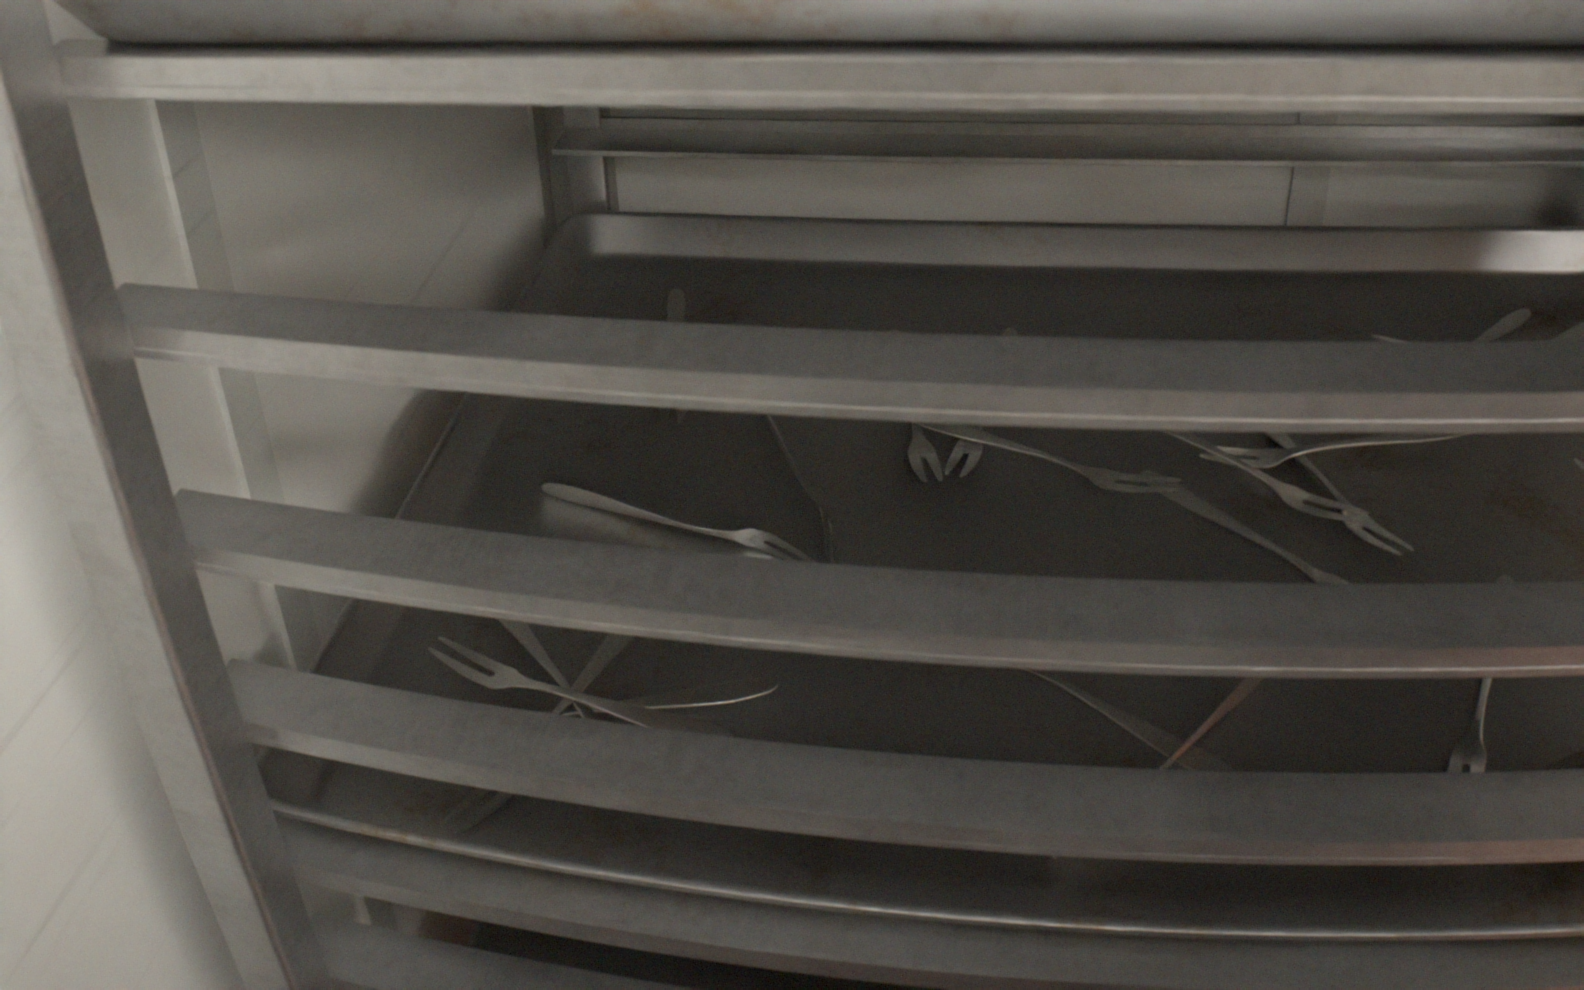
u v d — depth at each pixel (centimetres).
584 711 49.4
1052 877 39.4
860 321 72.8
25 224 32.5
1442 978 31.9
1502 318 61.8
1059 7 26.7
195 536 40.0
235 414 53.8
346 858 44.8
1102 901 38.1
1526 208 73.2
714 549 57.8
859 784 36.6
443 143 76.3
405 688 52.4
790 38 29.4
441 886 43.3
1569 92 22.0
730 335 33.1
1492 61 22.5
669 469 63.5
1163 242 72.2
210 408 52.6
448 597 36.0
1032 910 38.4
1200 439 57.1
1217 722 43.7
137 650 37.9
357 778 48.2
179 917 48.9
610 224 83.3
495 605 35.6
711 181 91.2
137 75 32.5
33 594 41.7
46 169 32.6
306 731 40.7
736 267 80.0
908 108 26.8
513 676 51.7
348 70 30.6
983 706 47.0
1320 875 36.7
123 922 45.2
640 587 35.7
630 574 36.3
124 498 35.6
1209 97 24.6
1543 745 38.4
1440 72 22.8
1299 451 55.5
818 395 29.9
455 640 54.7
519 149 89.1
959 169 85.2
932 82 26.4
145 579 36.6
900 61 26.4
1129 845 32.3
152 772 47.7
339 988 47.0
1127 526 54.4
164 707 38.6
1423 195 75.4
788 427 65.1
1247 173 78.9
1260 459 56.1
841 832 35.2
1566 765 36.6
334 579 37.2
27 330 33.9
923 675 49.0
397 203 70.2
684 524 58.6
